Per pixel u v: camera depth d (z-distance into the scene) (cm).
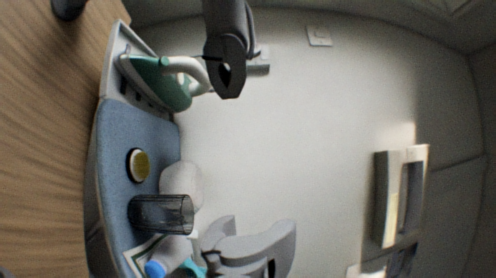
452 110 54.5
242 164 60.2
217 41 26.3
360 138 58.1
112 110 26.2
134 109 33.0
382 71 58.0
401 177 48.3
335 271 57.1
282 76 60.2
